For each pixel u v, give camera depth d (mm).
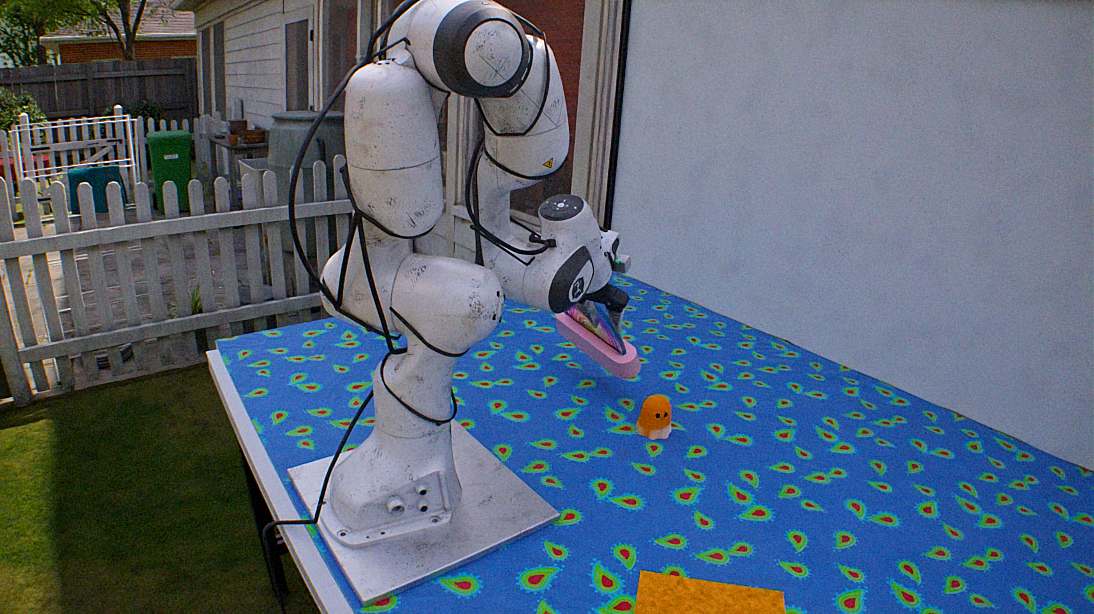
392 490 798
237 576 1695
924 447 1113
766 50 1497
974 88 1109
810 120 1441
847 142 1373
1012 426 1149
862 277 1399
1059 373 1053
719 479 1006
